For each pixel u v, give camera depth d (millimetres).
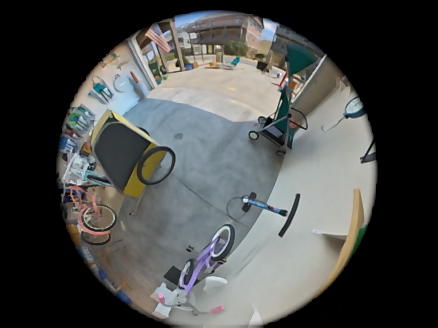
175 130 1171
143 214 843
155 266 612
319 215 232
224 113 1254
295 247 250
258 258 414
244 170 996
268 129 952
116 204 842
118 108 1279
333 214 149
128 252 615
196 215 868
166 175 937
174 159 914
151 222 821
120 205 844
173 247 744
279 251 323
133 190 611
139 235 748
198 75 1974
